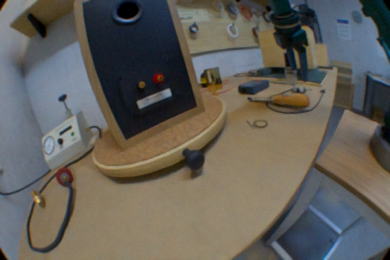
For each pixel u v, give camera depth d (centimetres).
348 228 19.7
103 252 7.9
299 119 20.9
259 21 86.3
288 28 16.1
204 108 25.3
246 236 8.4
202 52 73.1
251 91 38.8
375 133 9.4
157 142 19.4
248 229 9.0
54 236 7.5
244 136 21.8
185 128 21.1
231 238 8.7
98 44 12.9
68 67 38.8
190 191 14.9
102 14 11.1
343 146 17.2
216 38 72.4
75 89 44.5
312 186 19.9
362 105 101.9
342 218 35.8
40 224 8.3
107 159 18.6
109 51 14.2
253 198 11.7
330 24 92.4
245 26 80.5
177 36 18.4
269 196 11.2
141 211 13.3
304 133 17.2
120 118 18.1
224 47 77.4
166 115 21.9
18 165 14.9
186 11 57.0
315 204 59.8
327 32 109.0
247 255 51.8
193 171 17.8
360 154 12.5
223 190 13.8
